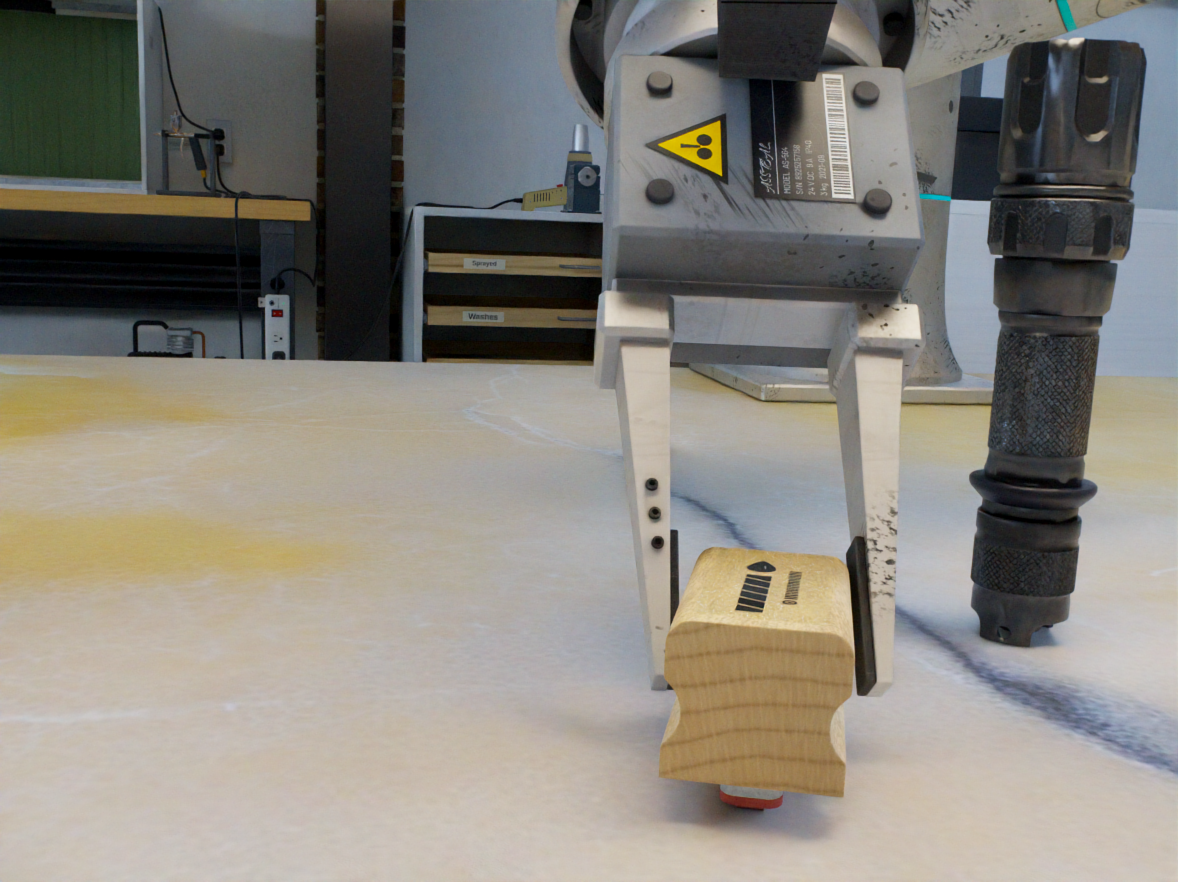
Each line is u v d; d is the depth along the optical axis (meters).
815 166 0.289
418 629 0.335
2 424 0.617
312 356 3.600
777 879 0.213
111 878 0.205
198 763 0.248
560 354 3.666
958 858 0.223
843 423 0.295
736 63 0.291
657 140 0.291
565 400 0.781
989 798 0.247
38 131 3.229
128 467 0.527
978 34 0.434
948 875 0.217
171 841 0.217
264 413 0.683
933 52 0.442
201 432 0.617
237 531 0.429
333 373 0.867
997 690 0.307
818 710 0.223
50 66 3.207
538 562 0.406
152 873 0.207
